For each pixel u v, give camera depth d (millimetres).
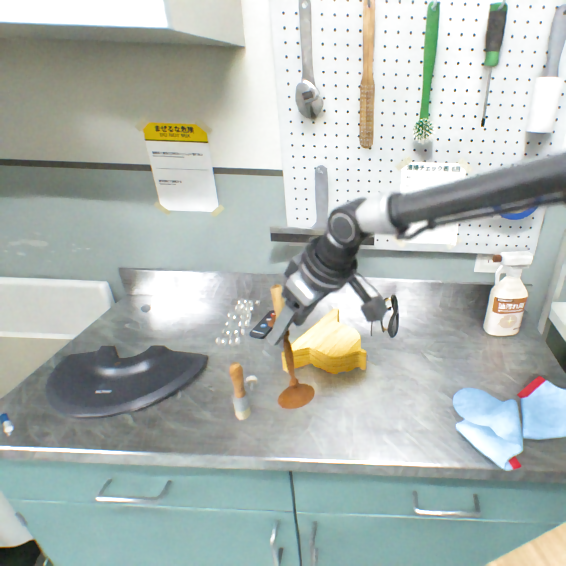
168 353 743
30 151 838
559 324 897
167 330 850
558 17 648
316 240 442
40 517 700
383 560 743
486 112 754
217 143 821
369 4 642
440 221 329
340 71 726
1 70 764
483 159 796
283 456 579
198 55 744
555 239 907
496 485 626
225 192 872
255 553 741
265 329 851
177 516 688
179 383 692
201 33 550
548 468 576
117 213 902
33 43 741
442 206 314
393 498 648
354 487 637
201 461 580
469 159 797
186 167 845
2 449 577
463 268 949
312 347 741
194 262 958
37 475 641
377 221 347
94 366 697
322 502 659
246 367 752
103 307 976
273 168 844
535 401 691
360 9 679
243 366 754
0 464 630
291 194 841
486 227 867
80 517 697
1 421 609
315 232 834
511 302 829
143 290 973
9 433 599
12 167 856
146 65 754
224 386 704
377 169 811
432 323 910
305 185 831
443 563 743
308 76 699
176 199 879
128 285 967
